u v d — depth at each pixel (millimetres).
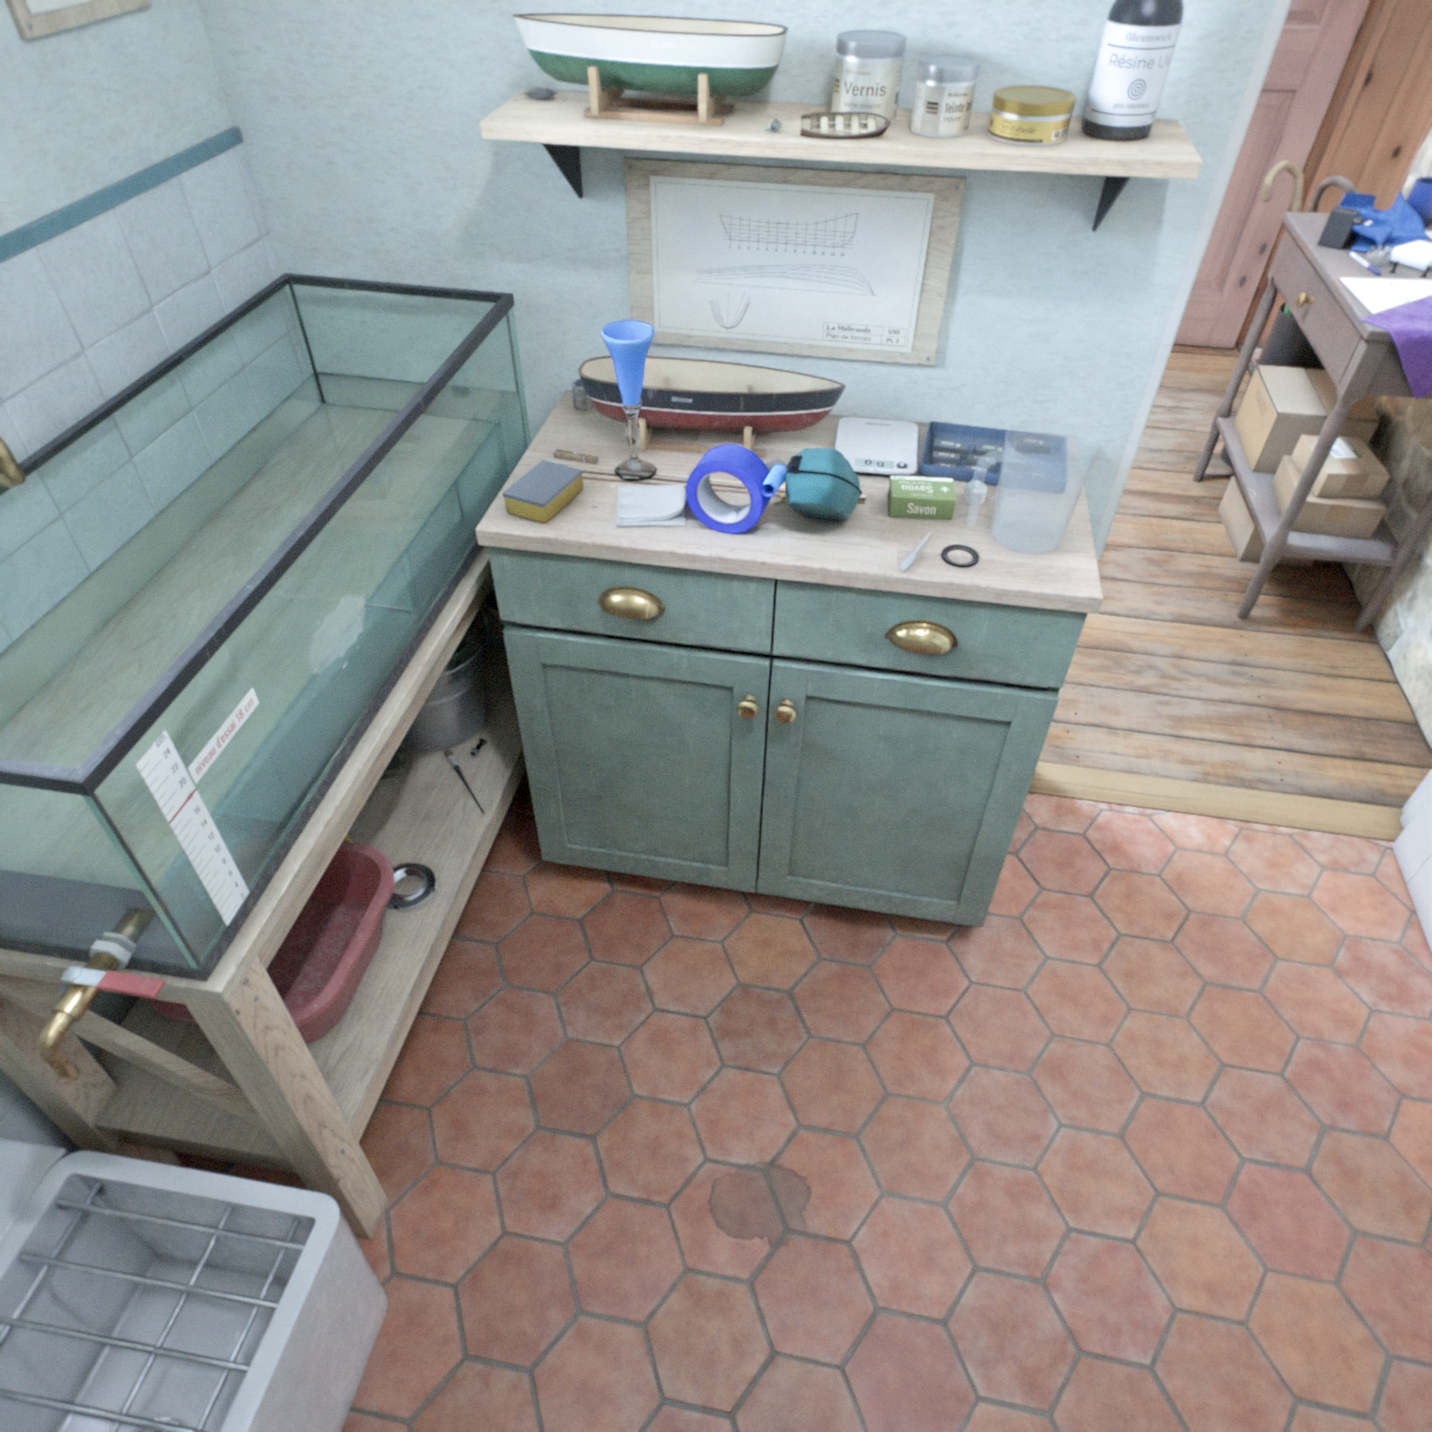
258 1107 1248
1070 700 2444
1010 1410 1384
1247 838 2130
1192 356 3907
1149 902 2005
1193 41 1283
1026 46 1315
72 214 1271
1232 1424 1379
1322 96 3373
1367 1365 1433
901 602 1394
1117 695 2459
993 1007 1828
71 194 1280
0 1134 1355
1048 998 1843
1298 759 2304
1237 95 1312
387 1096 1696
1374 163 3519
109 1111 1414
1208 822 2161
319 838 1183
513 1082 1714
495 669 2115
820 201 1471
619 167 1498
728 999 1834
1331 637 2635
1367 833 2142
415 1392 1392
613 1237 1536
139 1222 1387
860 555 1389
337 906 1663
